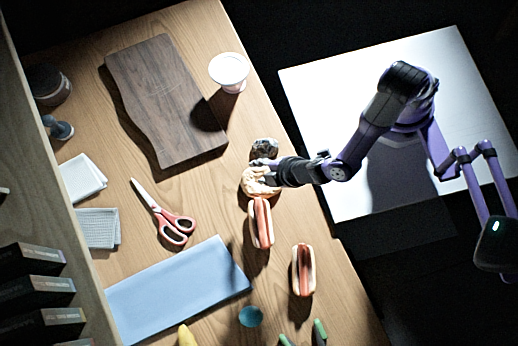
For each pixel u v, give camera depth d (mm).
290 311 1253
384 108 911
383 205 1276
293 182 1112
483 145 1009
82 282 842
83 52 1461
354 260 1357
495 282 2093
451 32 1373
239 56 1316
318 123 1338
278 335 1241
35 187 887
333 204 1285
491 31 2355
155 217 1332
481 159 1286
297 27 2428
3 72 945
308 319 1245
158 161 1345
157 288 1279
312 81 1367
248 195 1308
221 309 1265
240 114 1383
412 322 2078
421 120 1216
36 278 731
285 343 1214
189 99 1380
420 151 1302
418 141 1287
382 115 918
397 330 2075
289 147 1352
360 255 2143
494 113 1312
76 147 1394
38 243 863
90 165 1363
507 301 2072
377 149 1311
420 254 2140
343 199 1286
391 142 1277
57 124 1342
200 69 1423
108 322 824
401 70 878
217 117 1386
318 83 1365
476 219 2158
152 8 2257
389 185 1287
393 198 1278
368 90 1350
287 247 1290
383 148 1310
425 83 884
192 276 1280
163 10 1476
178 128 1363
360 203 1281
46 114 1311
